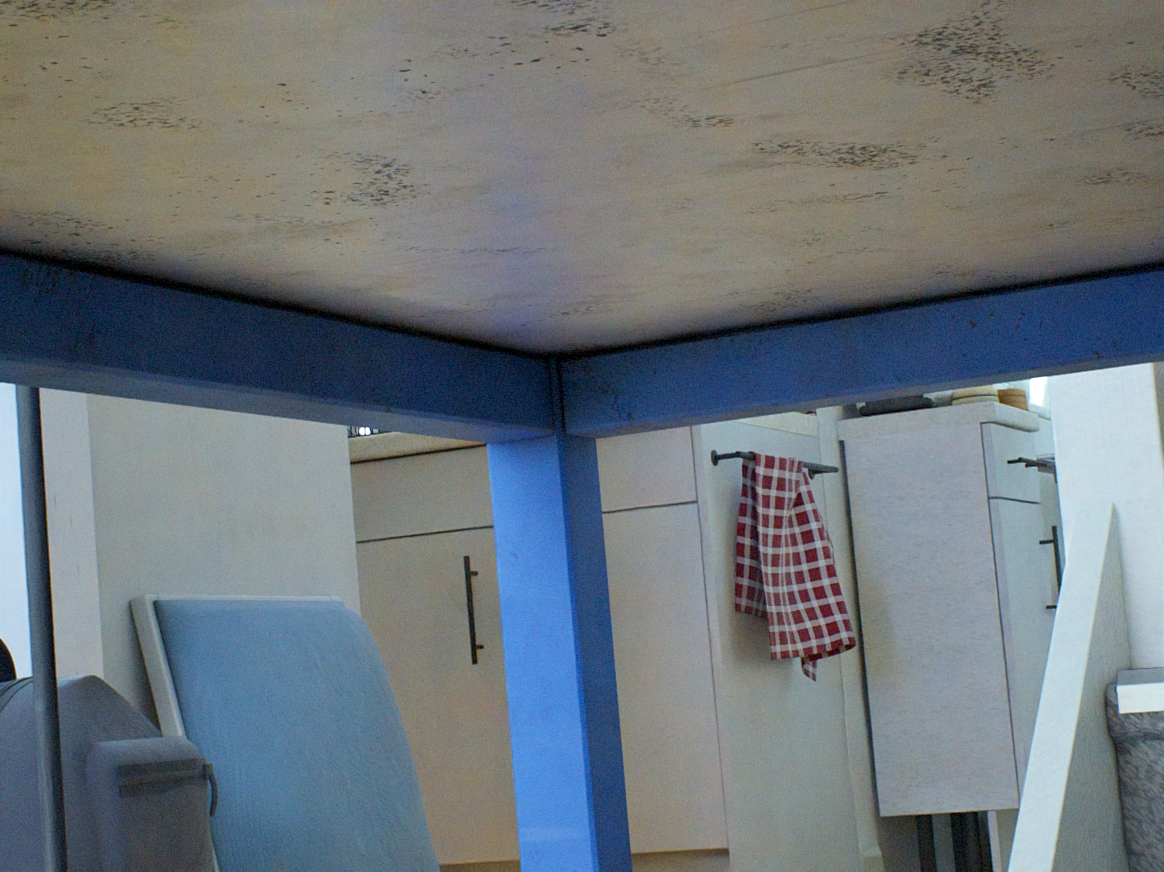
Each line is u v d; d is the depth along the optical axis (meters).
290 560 2.600
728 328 0.801
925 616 4.630
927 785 4.607
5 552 2.082
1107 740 1.909
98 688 1.833
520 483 0.828
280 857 2.274
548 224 0.605
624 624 4.140
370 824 2.391
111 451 2.333
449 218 0.588
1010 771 4.541
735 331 0.809
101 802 1.724
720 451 4.171
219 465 2.499
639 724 4.116
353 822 2.365
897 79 0.489
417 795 2.514
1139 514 2.021
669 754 4.090
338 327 0.705
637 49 0.450
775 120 0.515
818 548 4.284
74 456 2.154
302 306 0.692
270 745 2.315
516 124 0.499
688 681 4.084
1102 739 1.895
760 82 0.482
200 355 0.641
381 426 0.759
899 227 0.648
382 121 0.488
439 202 0.568
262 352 0.668
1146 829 1.913
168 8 0.401
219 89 0.453
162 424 2.416
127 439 2.359
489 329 0.761
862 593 4.686
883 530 4.676
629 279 0.693
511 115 0.492
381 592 4.343
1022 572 4.680
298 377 0.683
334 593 2.674
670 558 4.112
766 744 4.197
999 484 4.607
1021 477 4.760
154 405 2.407
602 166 0.545
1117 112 0.534
